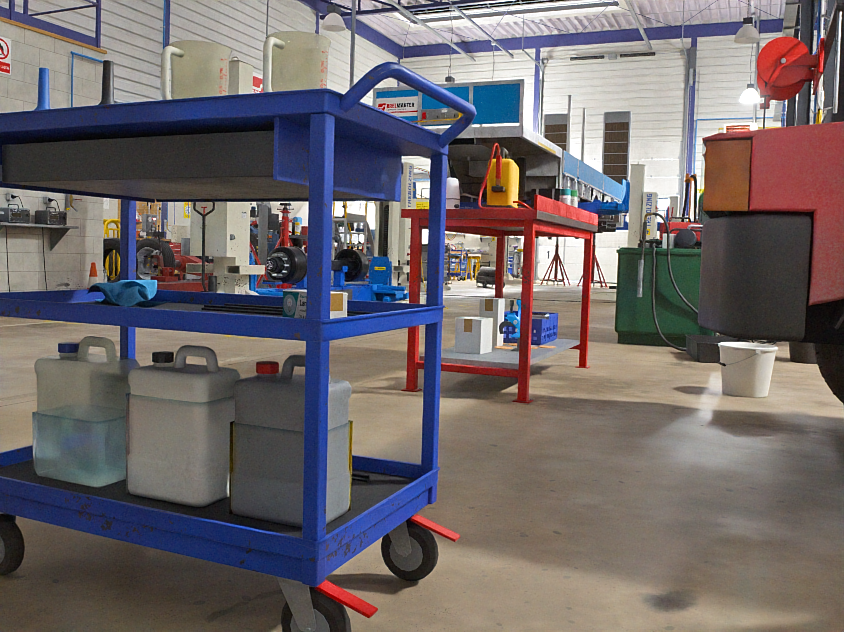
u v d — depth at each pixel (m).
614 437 3.038
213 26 18.710
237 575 1.631
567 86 26.046
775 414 3.594
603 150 21.689
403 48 28.277
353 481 1.640
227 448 1.491
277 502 1.358
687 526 2.018
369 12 22.269
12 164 1.478
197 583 1.584
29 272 8.441
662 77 24.808
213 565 1.679
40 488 1.439
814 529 2.009
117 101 15.759
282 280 8.433
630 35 25.099
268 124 1.288
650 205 14.062
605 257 25.774
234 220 7.305
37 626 1.370
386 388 4.022
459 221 3.822
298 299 1.500
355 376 4.389
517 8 24.163
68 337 5.842
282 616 1.295
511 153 13.806
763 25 23.534
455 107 1.431
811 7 12.262
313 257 1.184
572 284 23.356
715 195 2.329
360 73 25.627
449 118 12.169
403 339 6.426
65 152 1.422
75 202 8.967
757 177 2.119
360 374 4.469
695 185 8.436
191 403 1.423
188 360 4.820
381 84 27.063
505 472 2.496
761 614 1.506
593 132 25.762
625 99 25.332
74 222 8.972
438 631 1.412
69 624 1.384
